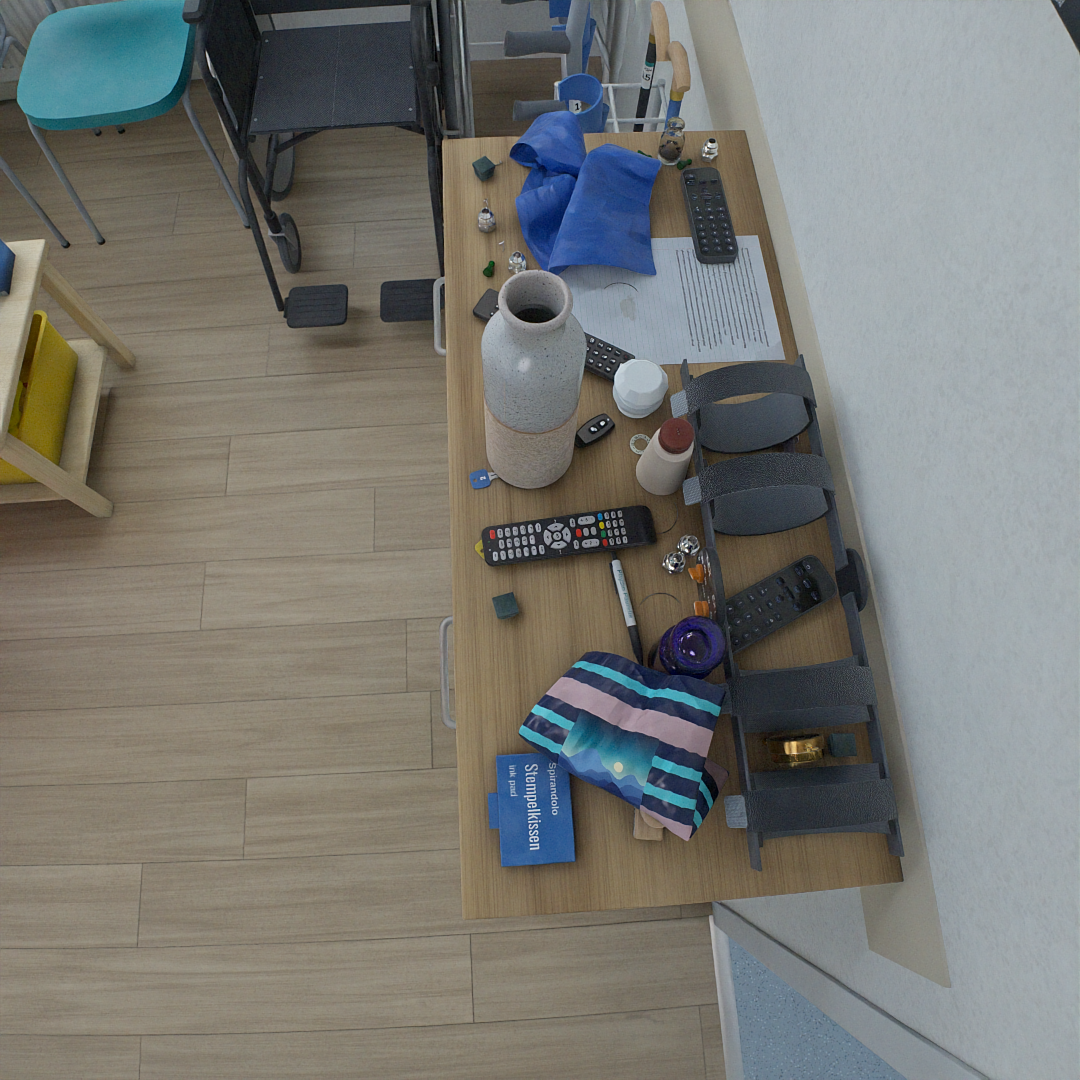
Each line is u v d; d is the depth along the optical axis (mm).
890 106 656
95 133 2211
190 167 2175
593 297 938
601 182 927
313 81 1636
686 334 920
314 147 2200
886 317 700
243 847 1541
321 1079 1396
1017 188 498
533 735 708
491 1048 1419
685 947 1484
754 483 728
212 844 1542
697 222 965
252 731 1623
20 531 1776
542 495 847
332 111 1603
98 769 1590
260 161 1856
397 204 2124
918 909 684
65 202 2131
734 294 942
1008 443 533
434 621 1711
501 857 704
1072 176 444
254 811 1566
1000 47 497
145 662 1671
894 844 655
